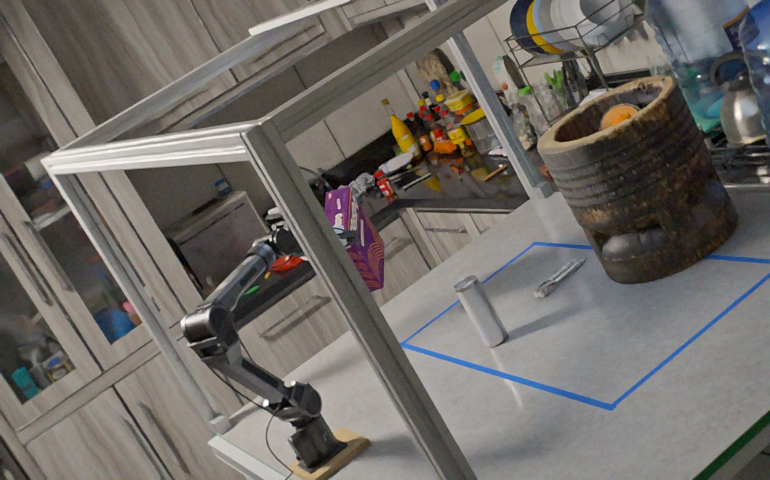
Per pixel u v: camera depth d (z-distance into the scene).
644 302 2.553
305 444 2.592
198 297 4.396
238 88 4.775
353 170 5.319
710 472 1.903
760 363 2.096
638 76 4.147
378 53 1.664
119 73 4.551
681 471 1.921
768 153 3.165
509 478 2.174
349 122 5.337
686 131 2.581
